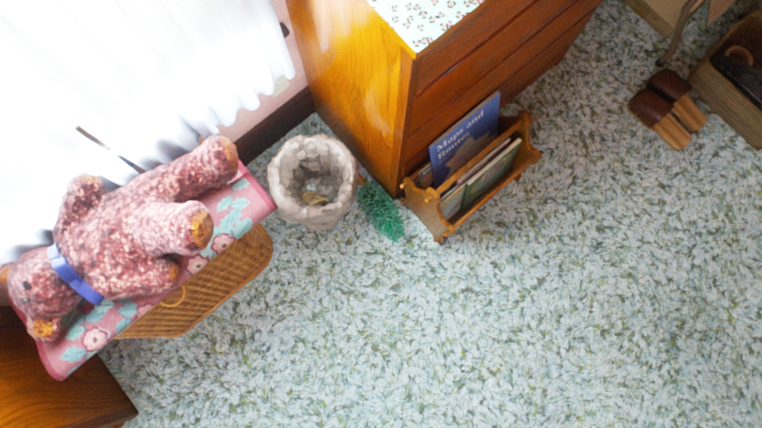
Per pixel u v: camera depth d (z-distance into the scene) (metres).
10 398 1.332
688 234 1.999
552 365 1.899
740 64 1.859
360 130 1.664
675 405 1.876
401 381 1.893
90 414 1.588
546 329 1.928
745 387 1.887
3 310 1.580
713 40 2.163
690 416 1.865
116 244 1.257
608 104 2.106
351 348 1.911
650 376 1.892
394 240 1.919
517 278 1.961
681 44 2.159
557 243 1.991
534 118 2.089
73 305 1.285
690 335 1.919
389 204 1.919
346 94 1.502
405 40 0.884
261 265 1.910
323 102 1.836
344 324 1.925
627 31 2.176
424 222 1.922
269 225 1.999
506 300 1.952
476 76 1.368
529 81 1.998
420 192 1.674
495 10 1.049
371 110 1.402
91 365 1.801
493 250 1.990
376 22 0.968
